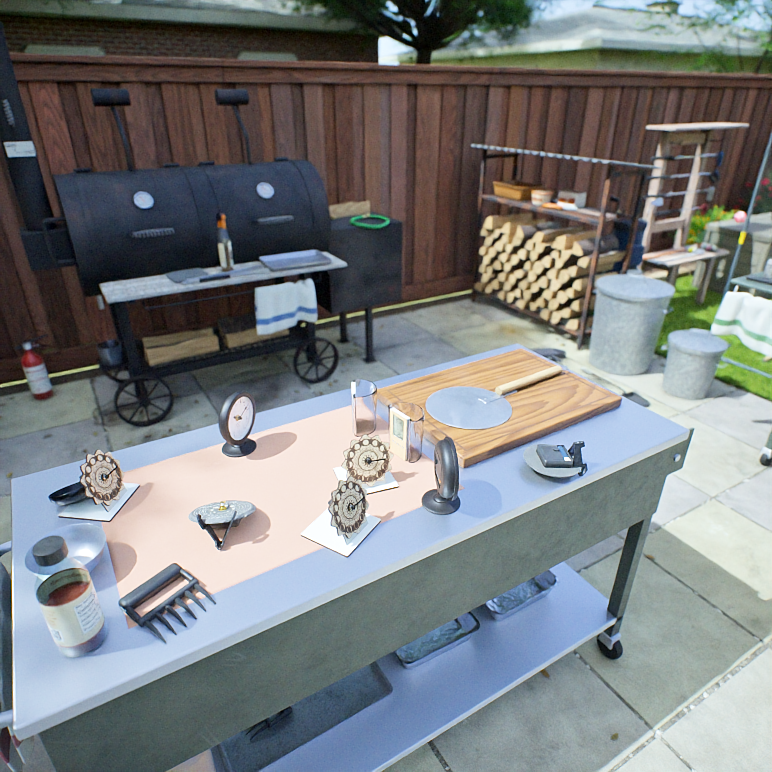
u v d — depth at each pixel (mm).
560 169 5318
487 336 4338
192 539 1100
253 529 1126
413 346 4164
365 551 1074
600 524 1451
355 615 1082
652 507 1570
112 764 914
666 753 1615
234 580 1009
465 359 1840
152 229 2730
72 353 3757
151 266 2877
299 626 1012
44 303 3560
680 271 5649
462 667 1637
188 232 2878
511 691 1780
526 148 5012
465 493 1229
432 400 1528
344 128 4093
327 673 1112
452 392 1570
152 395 3485
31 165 2630
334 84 3931
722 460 2896
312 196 3169
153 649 885
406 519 1154
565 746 1632
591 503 1381
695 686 1797
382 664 1645
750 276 2746
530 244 4269
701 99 5932
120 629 917
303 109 3904
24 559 1052
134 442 3023
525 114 4878
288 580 1010
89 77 3196
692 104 5911
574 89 5018
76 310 3685
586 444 1401
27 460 2872
